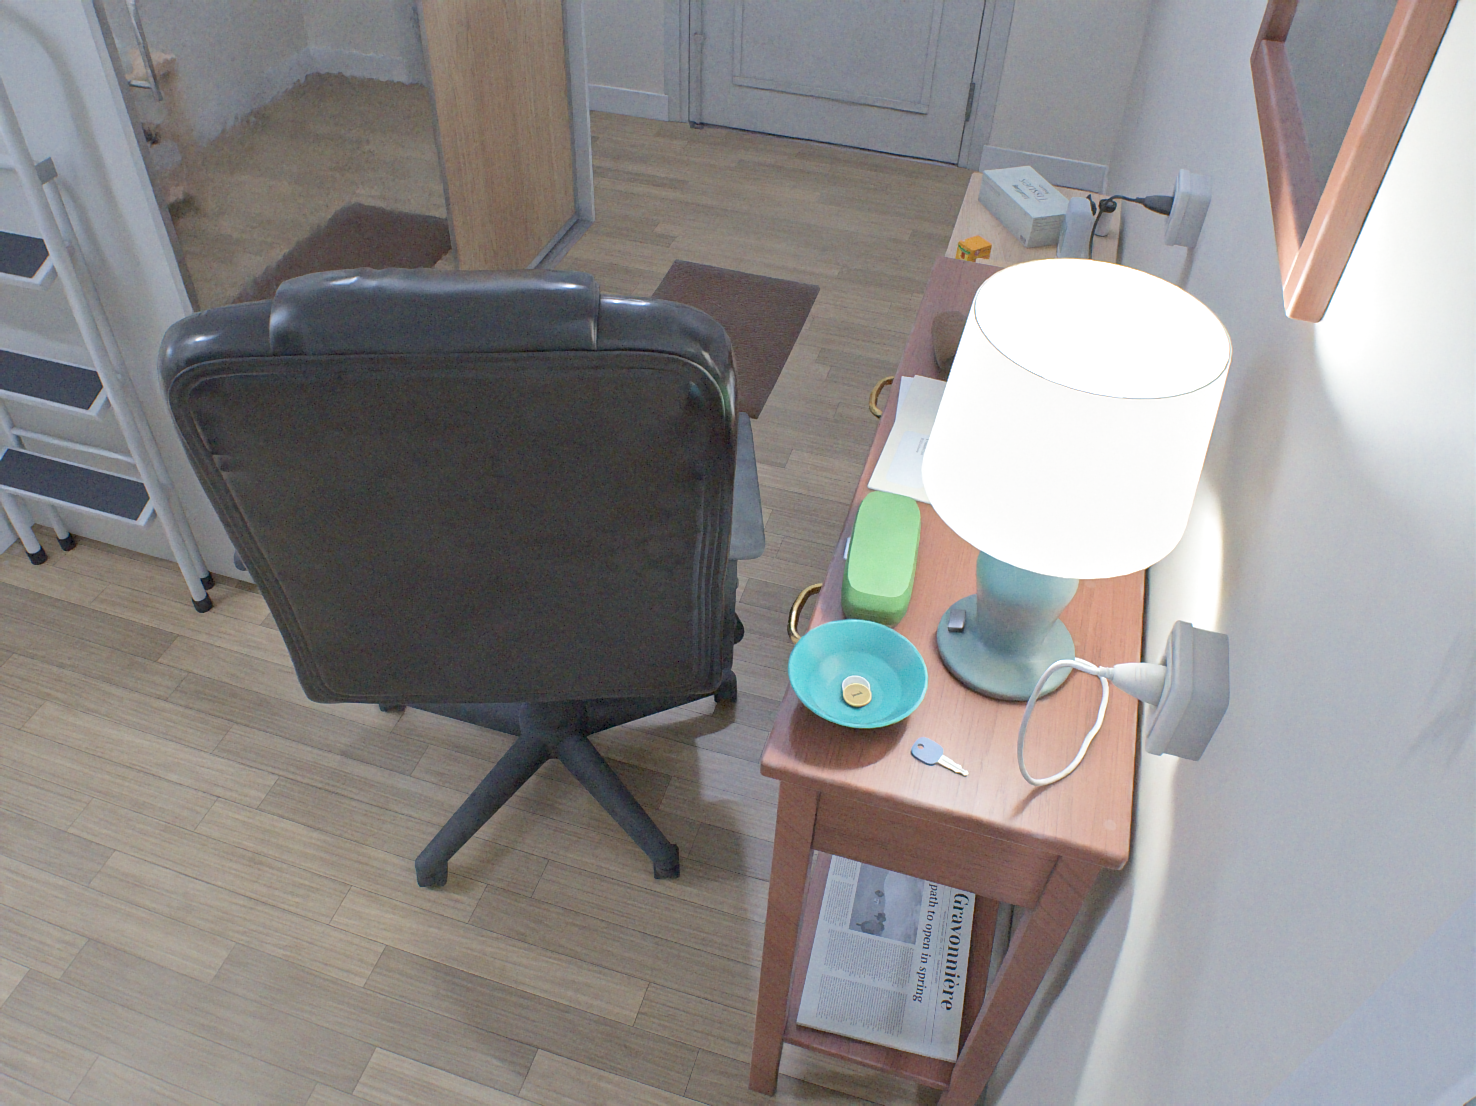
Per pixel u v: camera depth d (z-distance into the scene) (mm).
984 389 765
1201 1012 638
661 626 1253
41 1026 1504
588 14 3601
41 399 1752
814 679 966
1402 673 476
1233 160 1201
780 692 1991
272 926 1632
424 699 1332
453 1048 1514
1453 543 455
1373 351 609
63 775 1805
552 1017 1552
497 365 910
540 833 1767
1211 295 1160
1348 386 641
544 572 1178
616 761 1872
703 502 1088
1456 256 516
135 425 1789
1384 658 500
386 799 1801
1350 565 572
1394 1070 372
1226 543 855
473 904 1673
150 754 1844
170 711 1910
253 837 1739
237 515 1059
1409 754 451
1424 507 493
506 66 2588
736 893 1703
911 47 3374
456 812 1684
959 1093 1300
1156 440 732
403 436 973
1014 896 985
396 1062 1496
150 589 2118
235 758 1846
